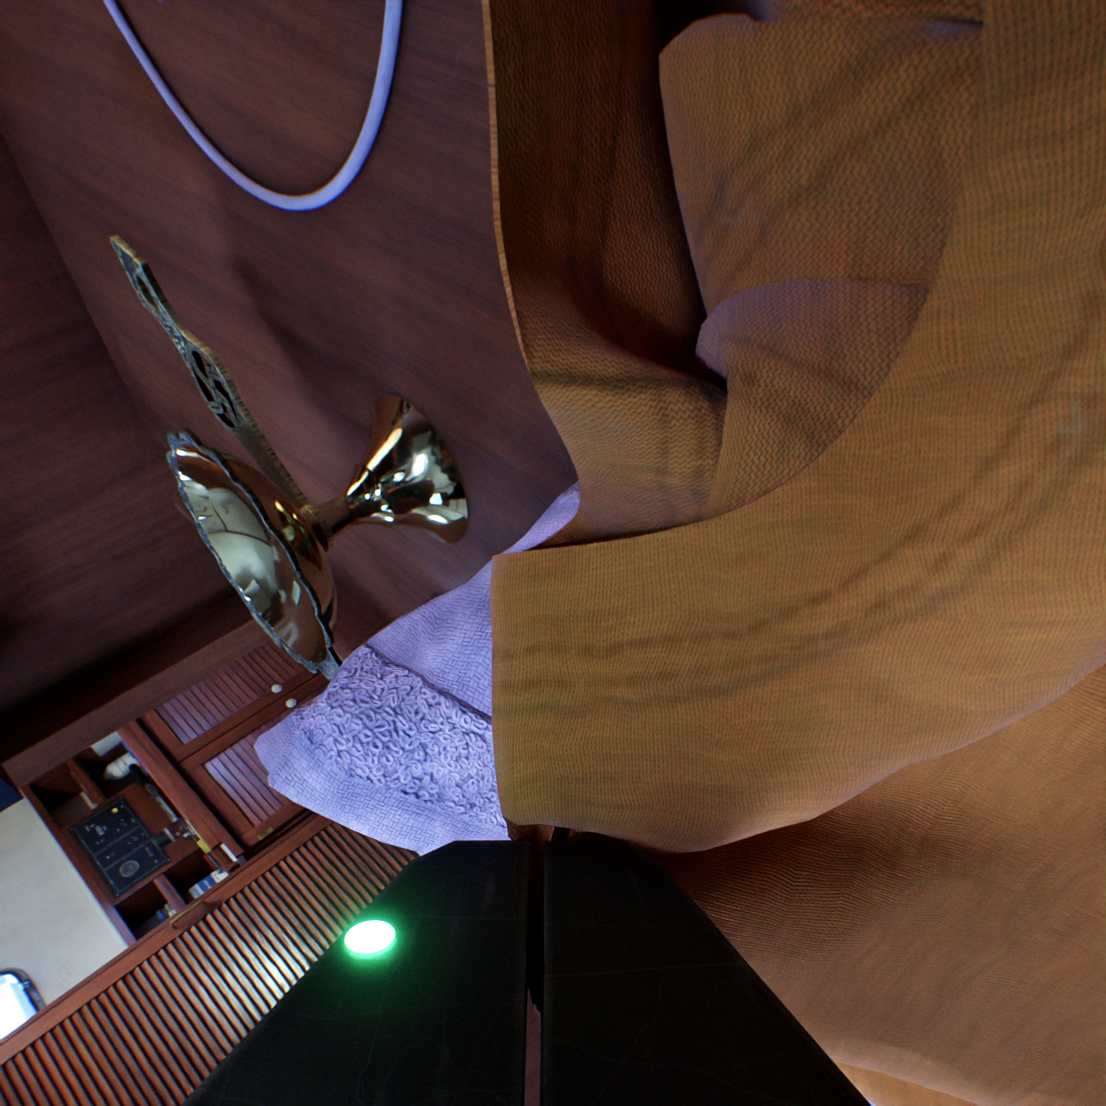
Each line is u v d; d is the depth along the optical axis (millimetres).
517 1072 66
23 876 2484
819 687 87
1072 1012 121
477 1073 65
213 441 391
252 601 260
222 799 2198
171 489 514
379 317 218
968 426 73
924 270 76
